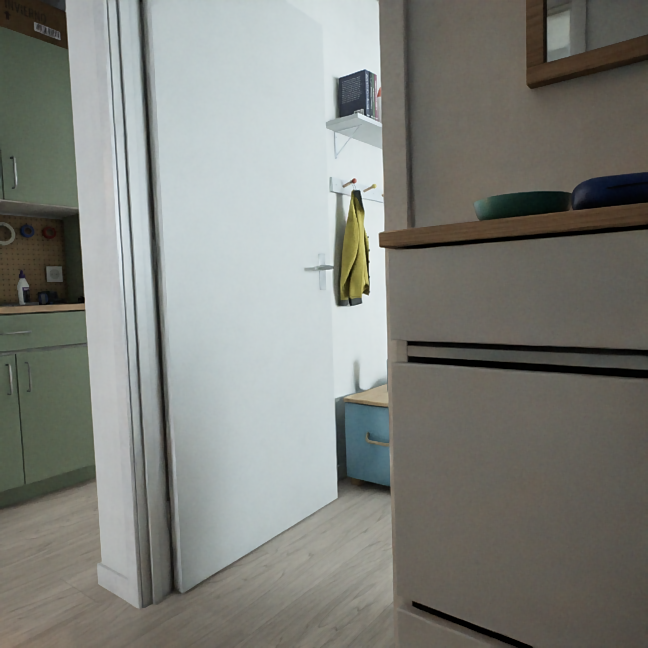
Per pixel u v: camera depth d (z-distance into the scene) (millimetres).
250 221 1820
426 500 637
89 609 1547
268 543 1916
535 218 529
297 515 2060
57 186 2451
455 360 781
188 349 1605
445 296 602
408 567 660
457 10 837
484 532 595
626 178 527
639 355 506
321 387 2181
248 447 1827
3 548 1945
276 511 1955
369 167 2720
